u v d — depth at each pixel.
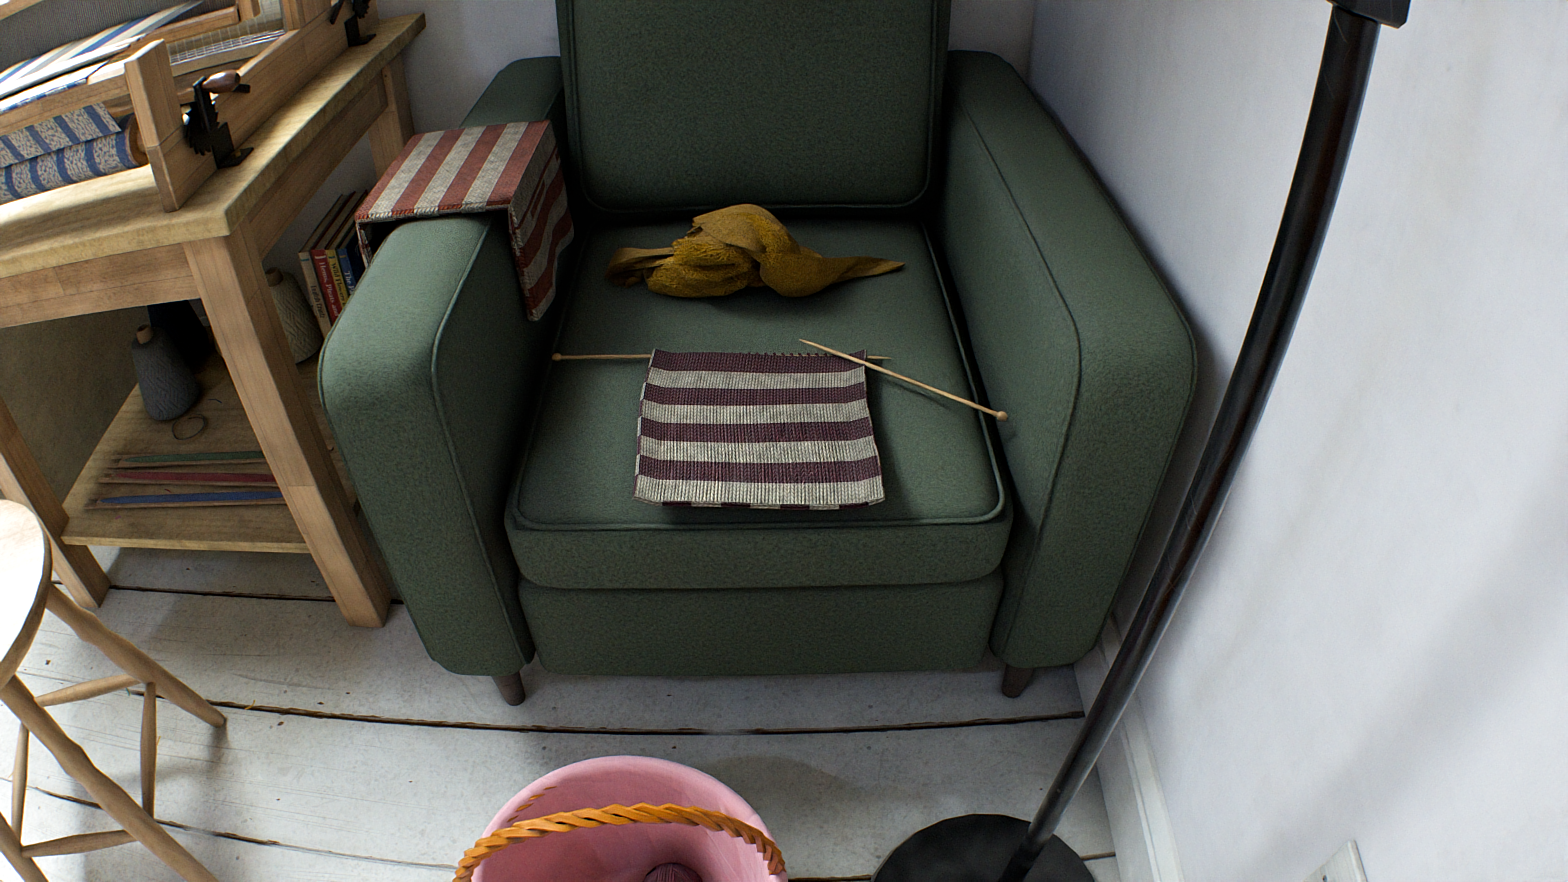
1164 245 0.907
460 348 0.757
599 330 0.995
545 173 0.966
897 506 0.827
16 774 0.801
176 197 0.739
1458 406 0.453
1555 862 0.320
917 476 0.841
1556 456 0.361
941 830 0.996
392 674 1.167
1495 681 0.405
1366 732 0.542
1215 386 0.809
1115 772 1.006
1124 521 0.828
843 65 1.042
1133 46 0.923
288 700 1.123
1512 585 0.398
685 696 1.159
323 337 1.443
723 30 1.005
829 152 1.096
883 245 1.137
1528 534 0.385
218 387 1.377
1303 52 0.584
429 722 1.117
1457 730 0.437
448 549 0.833
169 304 1.332
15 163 0.722
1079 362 0.729
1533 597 0.377
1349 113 0.298
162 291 0.838
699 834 0.917
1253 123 0.685
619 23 0.992
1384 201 0.513
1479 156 0.403
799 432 0.857
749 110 1.063
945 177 1.150
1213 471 0.438
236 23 0.863
